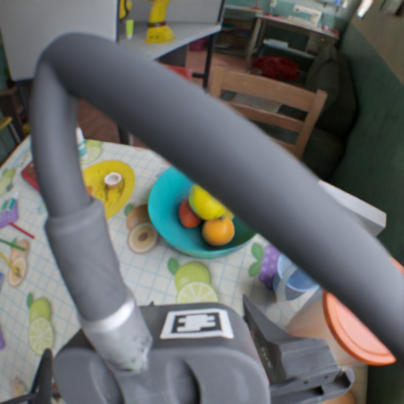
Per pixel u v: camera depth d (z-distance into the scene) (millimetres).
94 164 432
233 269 451
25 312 243
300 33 2617
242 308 420
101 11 412
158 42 944
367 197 784
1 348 177
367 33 1291
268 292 451
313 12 2123
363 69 1186
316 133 1094
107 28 496
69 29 417
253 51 2687
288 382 115
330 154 1121
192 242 441
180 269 416
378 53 974
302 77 1838
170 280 400
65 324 280
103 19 450
